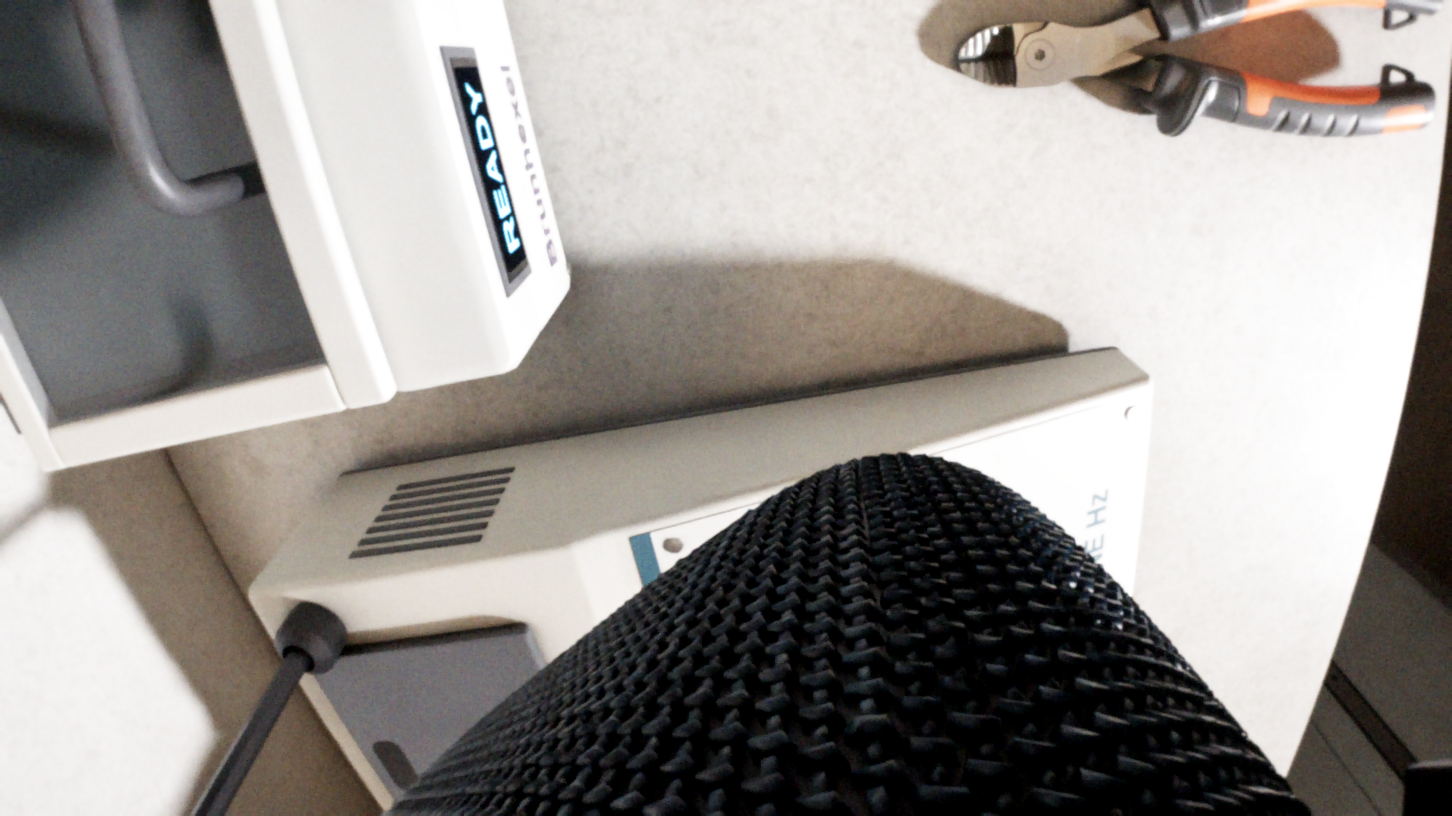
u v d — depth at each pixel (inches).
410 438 12.27
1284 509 13.03
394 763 10.28
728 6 9.44
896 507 2.03
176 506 12.55
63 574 9.75
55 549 9.68
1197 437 12.31
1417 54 9.28
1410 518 48.95
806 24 9.55
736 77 9.86
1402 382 11.82
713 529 9.41
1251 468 12.61
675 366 11.73
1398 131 8.99
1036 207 10.62
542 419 12.12
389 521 10.23
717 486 9.55
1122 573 11.43
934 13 9.45
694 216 10.72
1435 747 22.98
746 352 11.63
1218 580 13.75
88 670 9.84
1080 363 10.79
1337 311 11.24
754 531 2.37
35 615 9.08
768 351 11.63
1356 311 11.23
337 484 11.68
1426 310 41.43
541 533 9.27
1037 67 9.35
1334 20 9.17
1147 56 9.59
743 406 11.49
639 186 10.52
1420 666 26.41
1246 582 13.80
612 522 9.24
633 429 11.51
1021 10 9.39
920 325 11.44
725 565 2.09
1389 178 10.19
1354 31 9.21
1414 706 24.87
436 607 9.32
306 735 14.99
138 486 11.67
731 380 11.84
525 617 9.46
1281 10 8.48
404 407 12.02
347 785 15.99
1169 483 12.72
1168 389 11.90
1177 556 13.46
